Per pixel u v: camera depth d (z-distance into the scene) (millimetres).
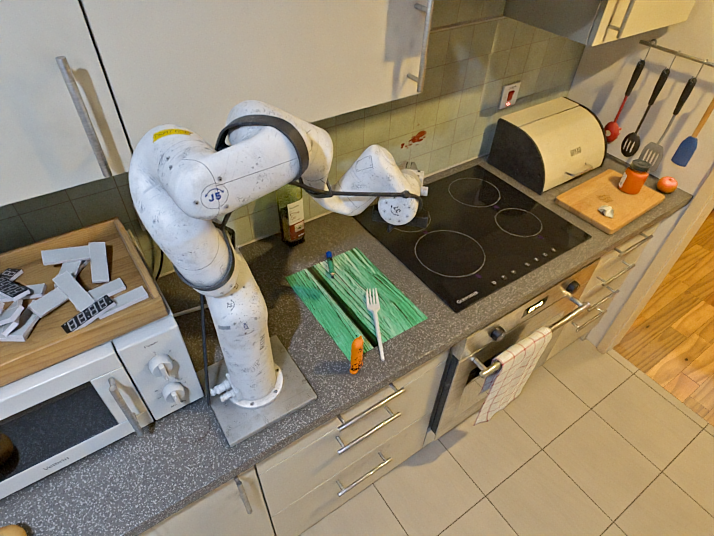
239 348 854
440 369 1347
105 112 661
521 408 2033
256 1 689
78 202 1033
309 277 1293
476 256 1373
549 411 2026
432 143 1605
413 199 844
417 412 1456
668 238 1782
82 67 613
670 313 2471
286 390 1017
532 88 1748
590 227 1504
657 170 1736
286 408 985
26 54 572
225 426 951
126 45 627
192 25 659
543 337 1401
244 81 752
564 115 1695
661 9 1339
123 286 870
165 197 642
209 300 819
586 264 1418
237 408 982
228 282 746
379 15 822
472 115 1639
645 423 2000
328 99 865
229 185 572
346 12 782
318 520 1530
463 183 1658
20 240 1010
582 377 2160
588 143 1685
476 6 1355
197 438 946
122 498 858
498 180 1680
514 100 1713
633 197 1600
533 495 1766
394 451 1559
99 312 811
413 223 1016
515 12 1399
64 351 758
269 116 603
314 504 1415
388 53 882
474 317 1208
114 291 863
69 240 939
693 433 1973
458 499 1746
